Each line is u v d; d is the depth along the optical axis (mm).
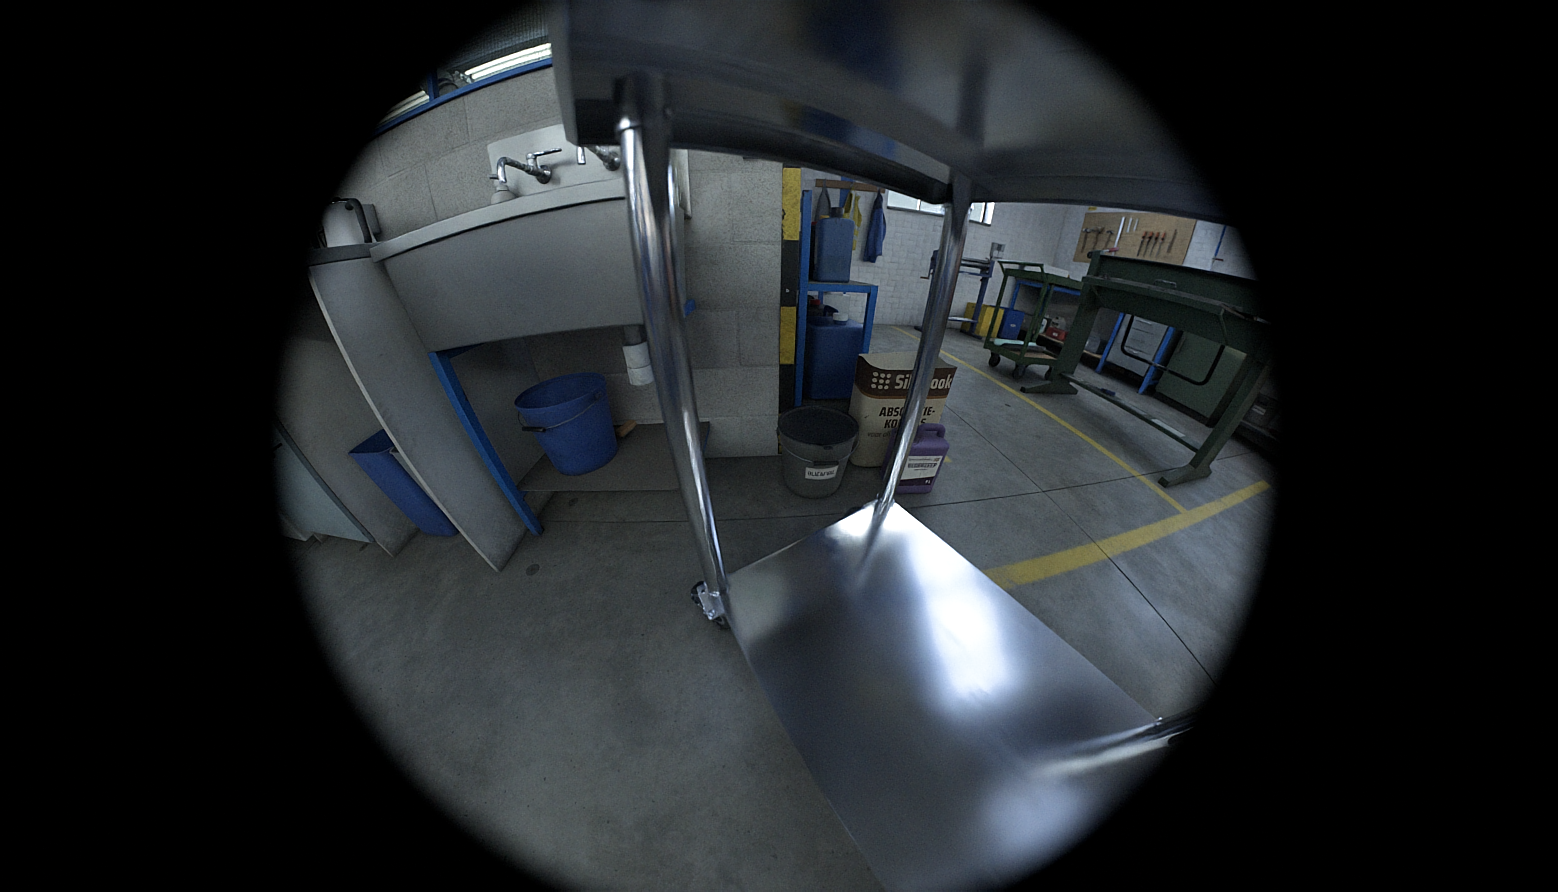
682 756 413
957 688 365
